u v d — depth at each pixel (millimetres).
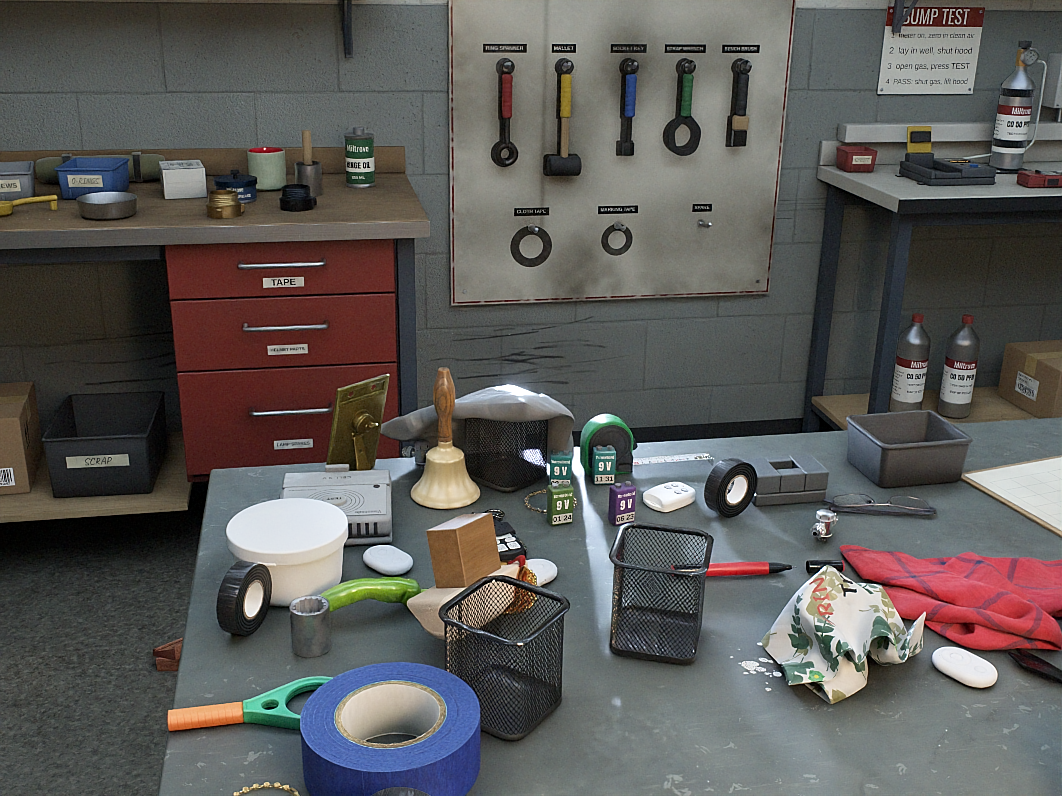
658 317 3435
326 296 2620
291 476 1332
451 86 3063
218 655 1052
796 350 3560
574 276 3315
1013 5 3300
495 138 3133
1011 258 3588
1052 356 3411
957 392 3357
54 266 3058
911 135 3175
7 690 2405
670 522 1316
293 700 991
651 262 3344
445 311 3303
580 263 3304
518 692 1004
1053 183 3054
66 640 2583
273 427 2705
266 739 941
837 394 3642
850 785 900
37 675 2456
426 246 3226
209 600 1141
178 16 2900
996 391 3613
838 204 3345
